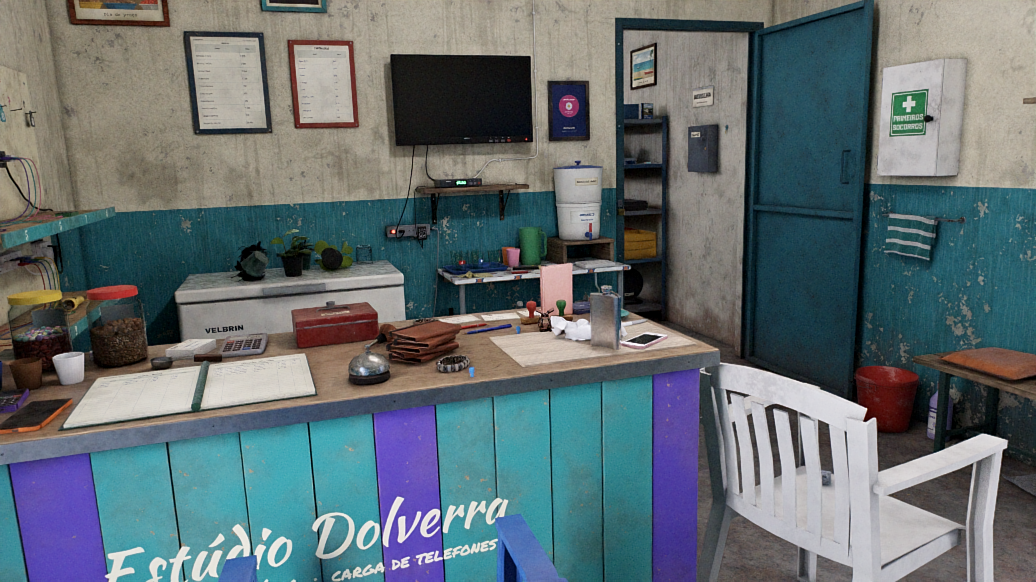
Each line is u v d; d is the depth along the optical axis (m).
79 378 1.503
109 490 1.271
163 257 3.425
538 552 1.235
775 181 4.179
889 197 3.541
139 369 1.589
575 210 3.788
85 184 3.273
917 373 3.473
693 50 5.067
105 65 3.221
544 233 3.812
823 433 3.374
